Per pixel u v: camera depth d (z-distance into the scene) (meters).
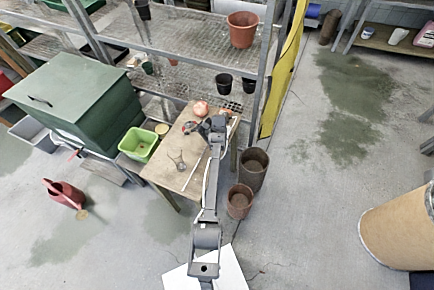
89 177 1.861
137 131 1.395
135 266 1.477
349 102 2.214
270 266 1.445
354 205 1.643
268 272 1.427
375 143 1.935
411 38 2.501
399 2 2.042
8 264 1.520
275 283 1.392
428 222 1.006
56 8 1.443
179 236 1.572
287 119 2.123
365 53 2.639
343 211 1.622
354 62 2.555
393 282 1.373
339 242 1.508
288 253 1.483
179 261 1.483
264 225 1.591
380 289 1.356
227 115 0.998
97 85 1.219
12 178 1.886
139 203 1.719
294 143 1.969
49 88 1.220
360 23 2.309
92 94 1.180
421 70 2.432
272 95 1.059
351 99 2.236
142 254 1.516
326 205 1.652
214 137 0.844
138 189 1.784
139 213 1.675
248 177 1.341
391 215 1.240
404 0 2.057
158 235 1.582
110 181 1.833
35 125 2.097
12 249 1.572
